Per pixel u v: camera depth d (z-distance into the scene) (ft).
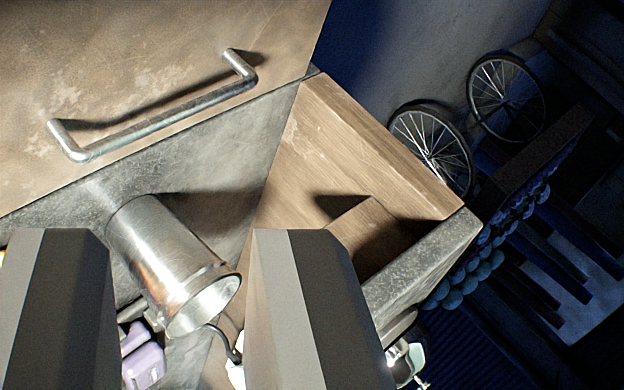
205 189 1.927
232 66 1.474
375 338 0.168
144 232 1.607
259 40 1.550
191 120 1.595
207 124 1.668
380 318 1.535
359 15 8.457
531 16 14.194
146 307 2.124
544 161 11.211
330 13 7.890
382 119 12.086
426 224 1.748
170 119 1.306
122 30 1.180
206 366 3.379
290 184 2.114
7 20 0.956
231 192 2.075
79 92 1.217
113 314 0.198
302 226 2.169
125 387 2.730
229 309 2.854
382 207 1.835
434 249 1.614
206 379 3.471
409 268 1.555
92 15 1.093
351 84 9.925
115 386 0.195
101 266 0.180
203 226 2.109
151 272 1.570
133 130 1.254
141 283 1.594
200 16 1.320
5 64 1.020
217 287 1.745
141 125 1.267
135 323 2.102
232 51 1.480
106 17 1.123
